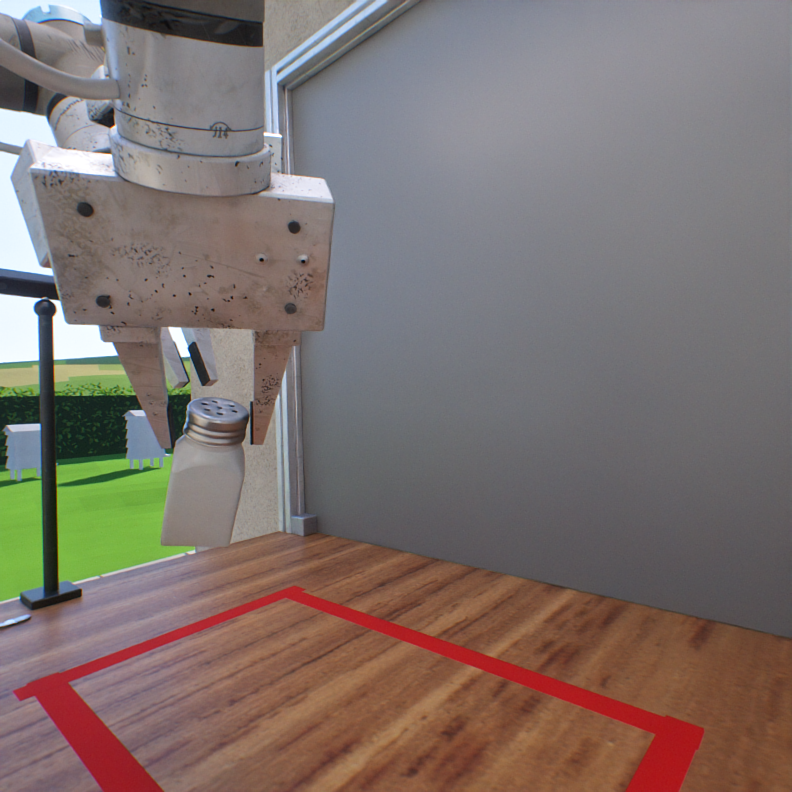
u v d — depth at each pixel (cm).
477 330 78.9
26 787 36.3
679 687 45.7
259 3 20.4
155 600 70.5
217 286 26.3
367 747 39.1
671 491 61.3
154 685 48.9
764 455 55.3
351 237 97.2
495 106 76.5
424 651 53.6
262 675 49.9
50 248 23.4
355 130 96.2
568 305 69.4
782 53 54.0
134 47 19.2
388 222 90.9
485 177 77.7
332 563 84.0
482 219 78.1
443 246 83.0
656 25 61.9
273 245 25.7
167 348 34.3
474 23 78.8
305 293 27.7
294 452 106.9
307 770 36.8
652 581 62.8
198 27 19.0
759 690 44.9
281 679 49.1
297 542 97.6
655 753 37.4
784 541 54.2
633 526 64.2
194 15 18.7
